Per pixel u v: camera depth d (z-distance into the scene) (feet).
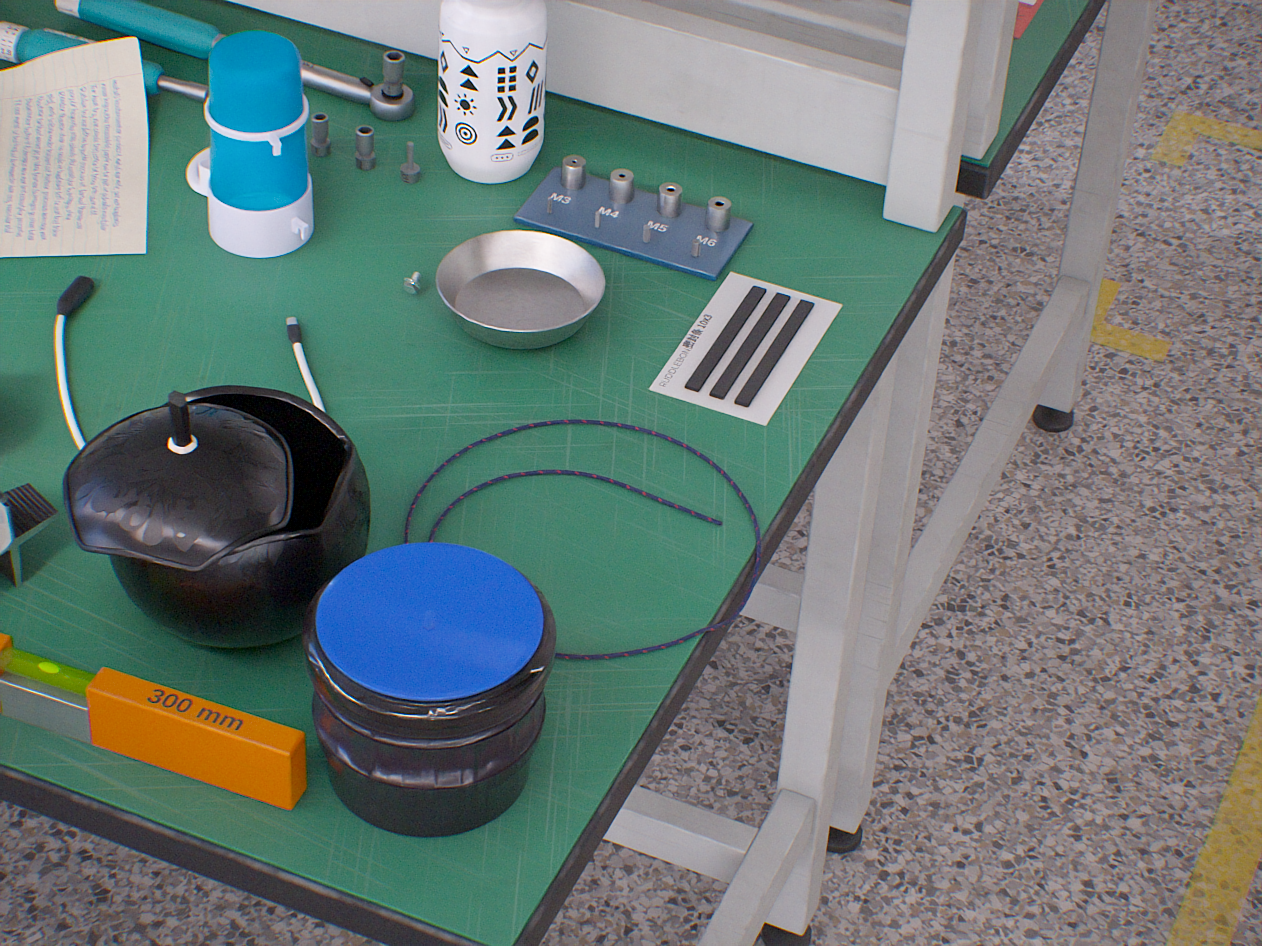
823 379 6.066
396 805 4.986
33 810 5.153
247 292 6.201
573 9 6.558
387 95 6.711
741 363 6.073
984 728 8.865
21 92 6.708
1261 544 9.579
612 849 8.416
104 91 6.671
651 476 5.801
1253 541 9.589
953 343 10.332
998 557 9.468
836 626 7.280
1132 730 8.888
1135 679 9.061
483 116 6.397
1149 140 11.391
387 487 5.738
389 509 5.688
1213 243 10.878
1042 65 7.044
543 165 6.618
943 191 6.412
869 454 6.891
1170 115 11.536
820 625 7.301
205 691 5.282
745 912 7.385
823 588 7.218
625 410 5.957
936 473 9.779
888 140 6.421
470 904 4.924
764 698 8.919
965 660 9.090
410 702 4.786
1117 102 9.073
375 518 5.666
